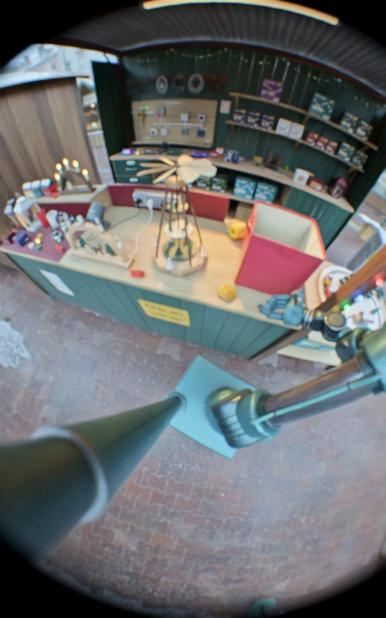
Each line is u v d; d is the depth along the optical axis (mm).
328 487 876
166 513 758
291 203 1683
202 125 1437
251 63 733
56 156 1433
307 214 1728
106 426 84
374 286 360
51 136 1174
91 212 742
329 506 770
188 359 1399
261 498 865
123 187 855
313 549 527
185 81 991
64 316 1435
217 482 933
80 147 1723
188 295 699
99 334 1405
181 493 864
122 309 1125
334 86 682
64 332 1358
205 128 1466
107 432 77
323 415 1229
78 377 1192
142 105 1233
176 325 1106
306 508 788
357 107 757
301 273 572
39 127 939
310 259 506
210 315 852
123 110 1280
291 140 1380
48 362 1193
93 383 1194
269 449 1084
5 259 1426
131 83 973
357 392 182
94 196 812
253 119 1188
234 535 680
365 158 1094
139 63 766
